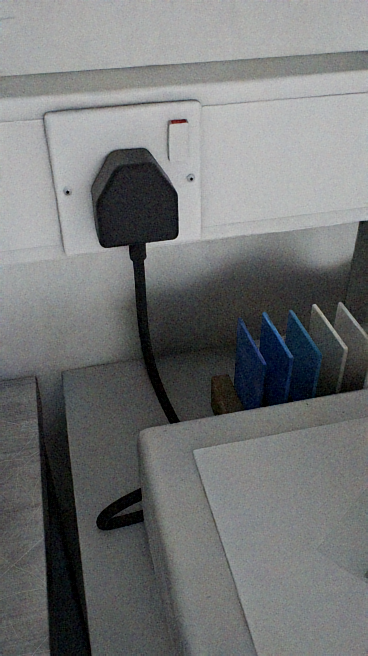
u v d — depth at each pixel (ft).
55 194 1.101
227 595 0.782
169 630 0.944
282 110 1.128
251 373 1.237
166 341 1.616
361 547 0.828
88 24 1.116
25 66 1.133
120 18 1.122
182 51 1.183
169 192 1.048
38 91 1.039
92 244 1.170
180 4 1.132
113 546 1.162
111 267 1.439
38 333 1.503
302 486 0.913
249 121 1.126
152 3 1.120
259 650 0.719
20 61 1.126
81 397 1.500
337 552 0.823
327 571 0.800
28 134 1.045
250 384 1.257
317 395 1.364
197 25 1.161
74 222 1.133
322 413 1.046
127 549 1.156
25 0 1.069
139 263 1.160
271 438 0.992
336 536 0.843
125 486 1.277
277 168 1.198
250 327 1.657
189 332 1.616
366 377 1.246
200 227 1.209
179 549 0.836
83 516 1.218
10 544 1.168
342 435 0.996
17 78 1.110
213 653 0.723
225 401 1.343
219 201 1.211
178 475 0.941
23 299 1.434
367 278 1.642
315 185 1.242
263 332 1.307
